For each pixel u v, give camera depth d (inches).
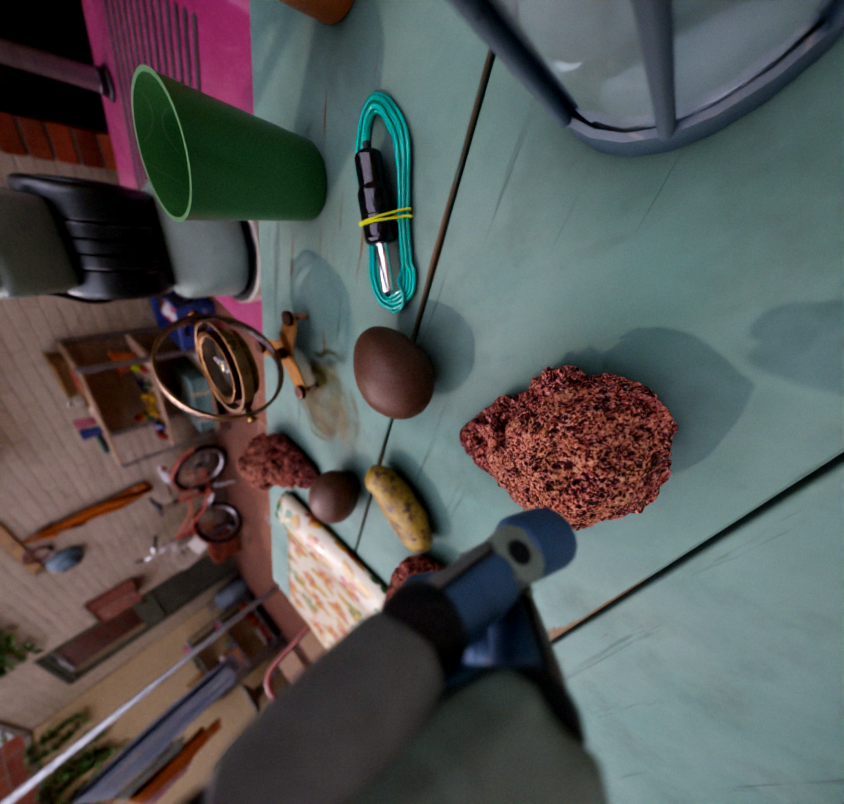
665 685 8.92
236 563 195.31
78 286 15.29
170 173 8.85
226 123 7.52
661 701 9.18
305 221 11.25
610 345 6.82
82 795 77.77
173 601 168.89
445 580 2.61
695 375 6.12
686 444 6.61
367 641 2.04
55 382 81.91
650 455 5.41
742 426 5.96
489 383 8.97
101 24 23.91
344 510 14.03
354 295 11.04
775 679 7.14
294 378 14.04
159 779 106.26
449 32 6.62
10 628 107.50
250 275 20.50
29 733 140.44
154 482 120.02
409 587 2.51
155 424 95.25
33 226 12.79
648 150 5.15
